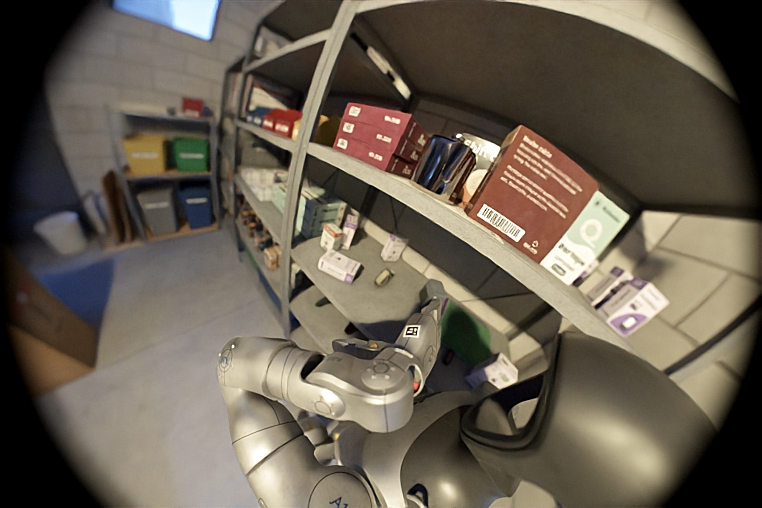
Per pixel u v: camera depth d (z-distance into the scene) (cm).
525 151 19.6
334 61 25.7
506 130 43.6
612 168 24.1
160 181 91.7
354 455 10.4
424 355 15.3
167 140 80.6
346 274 51.8
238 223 106.3
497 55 20.3
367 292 53.7
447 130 54.8
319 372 11.3
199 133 100.9
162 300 68.1
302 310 73.3
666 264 17.0
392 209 77.1
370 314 46.6
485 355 46.1
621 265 30.1
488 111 43.6
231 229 143.0
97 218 52.0
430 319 19.5
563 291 16.1
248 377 11.2
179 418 34.2
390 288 59.9
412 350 15.1
